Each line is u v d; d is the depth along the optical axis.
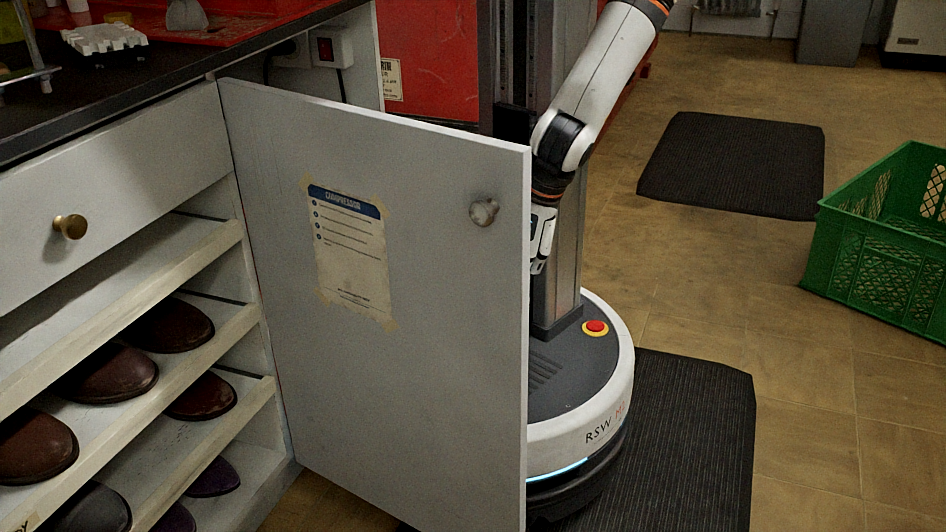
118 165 0.827
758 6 3.979
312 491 1.416
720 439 1.511
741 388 1.642
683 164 2.687
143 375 0.948
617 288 2.005
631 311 1.911
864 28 3.560
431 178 0.824
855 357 1.739
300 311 1.091
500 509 1.034
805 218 2.323
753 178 2.579
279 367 1.199
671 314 1.897
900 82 3.472
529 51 1.140
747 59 3.826
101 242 0.822
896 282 2.001
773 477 1.430
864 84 3.454
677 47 4.037
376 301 0.976
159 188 0.891
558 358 1.331
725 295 1.968
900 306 1.905
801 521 1.341
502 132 1.308
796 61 3.743
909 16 3.474
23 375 0.767
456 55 1.973
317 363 1.129
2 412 0.748
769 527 1.331
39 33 1.035
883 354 1.747
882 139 2.879
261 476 1.266
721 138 2.894
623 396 1.278
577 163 0.948
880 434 1.524
